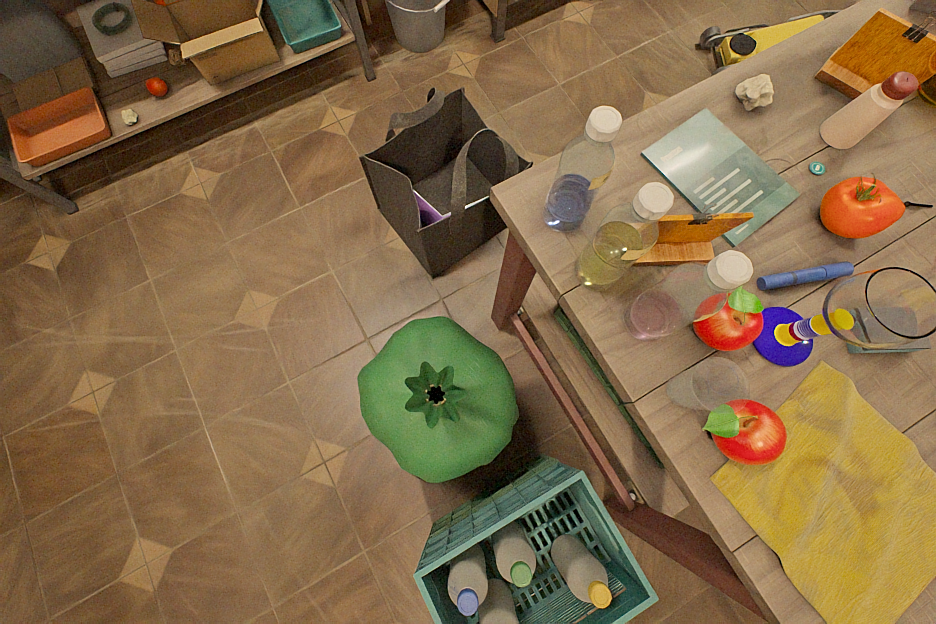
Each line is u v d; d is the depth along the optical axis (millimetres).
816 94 692
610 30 1713
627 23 1723
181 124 1591
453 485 1233
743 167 647
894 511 511
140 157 1551
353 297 1397
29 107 1335
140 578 1169
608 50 1684
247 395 1308
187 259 1436
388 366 885
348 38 1449
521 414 1289
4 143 1440
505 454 1257
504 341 1353
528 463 1244
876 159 658
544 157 1546
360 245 1449
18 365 1337
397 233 1456
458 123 1376
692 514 1210
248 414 1292
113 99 1379
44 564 1180
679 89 1629
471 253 1439
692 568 766
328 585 1163
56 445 1268
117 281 1415
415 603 1150
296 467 1249
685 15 1733
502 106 1609
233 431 1278
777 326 569
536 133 1575
